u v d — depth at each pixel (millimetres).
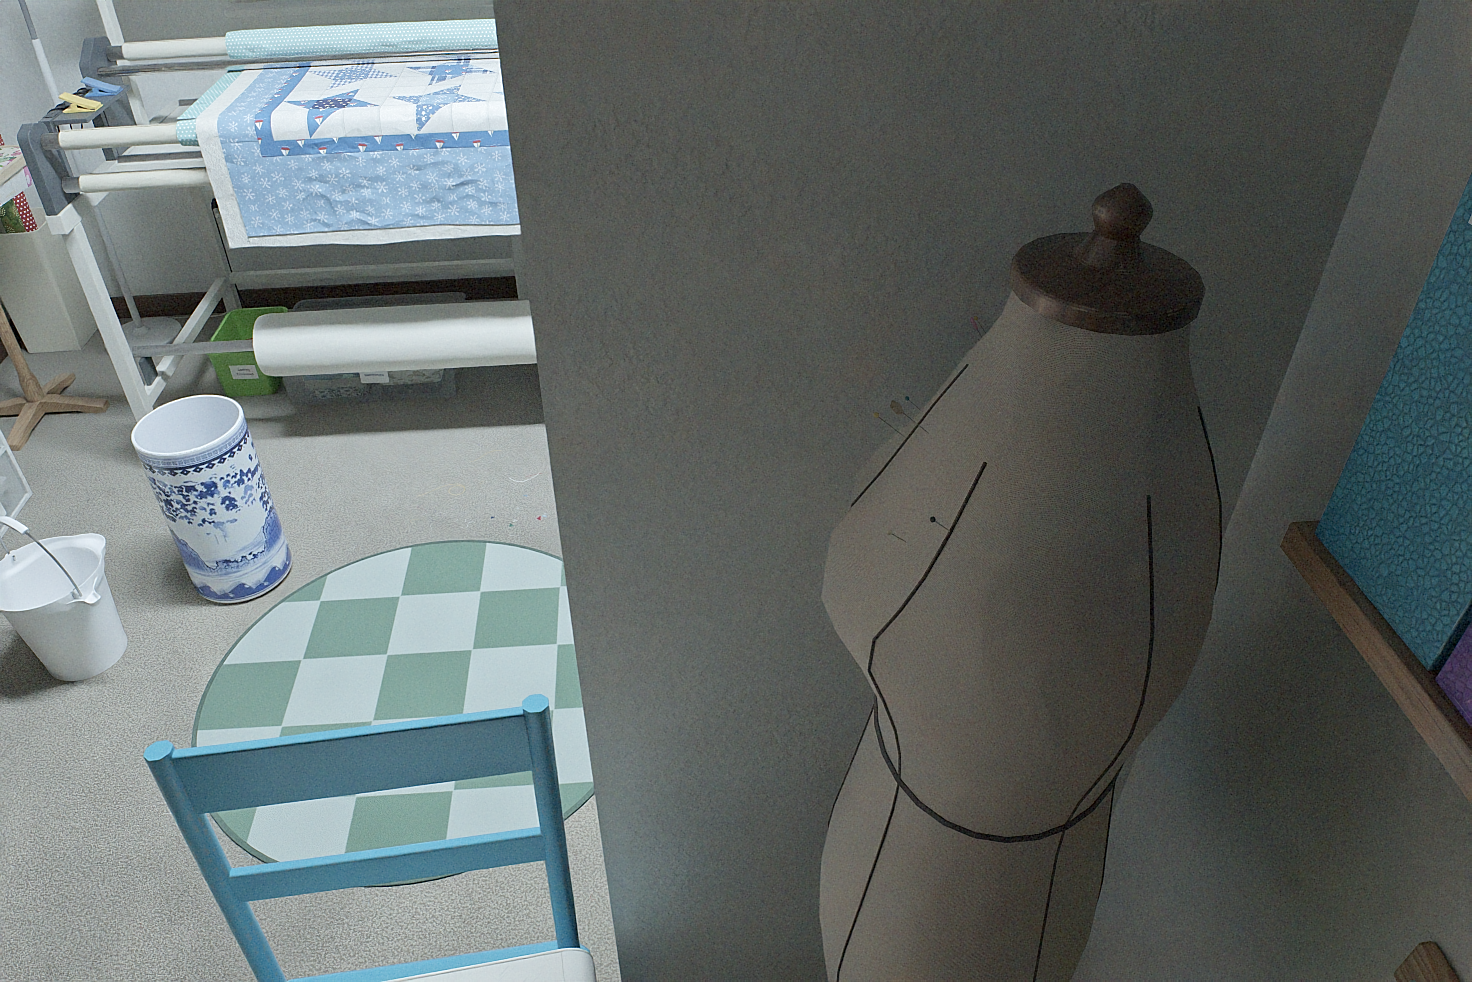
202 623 2429
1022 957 764
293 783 1075
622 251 764
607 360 820
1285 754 918
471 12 3131
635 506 915
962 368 655
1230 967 1024
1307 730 884
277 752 1049
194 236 3493
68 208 2413
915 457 640
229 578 2424
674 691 1071
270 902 1859
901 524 618
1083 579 521
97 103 2410
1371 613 486
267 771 1060
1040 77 711
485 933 1819
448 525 2723
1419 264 720
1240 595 982
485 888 1890
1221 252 810
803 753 1156
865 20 677
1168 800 1147
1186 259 811
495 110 2350
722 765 1156
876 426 885
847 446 895
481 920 1839
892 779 757
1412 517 459
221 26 3089
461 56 2635
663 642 1024
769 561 970
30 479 2879
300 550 2641
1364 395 789
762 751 1147
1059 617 526
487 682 2284
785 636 1035
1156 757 1172
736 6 664
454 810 2019
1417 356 449
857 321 819
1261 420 921
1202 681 1062
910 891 758
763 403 860
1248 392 899
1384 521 478
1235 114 739
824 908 894
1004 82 711
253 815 2002
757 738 1132
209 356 3122
